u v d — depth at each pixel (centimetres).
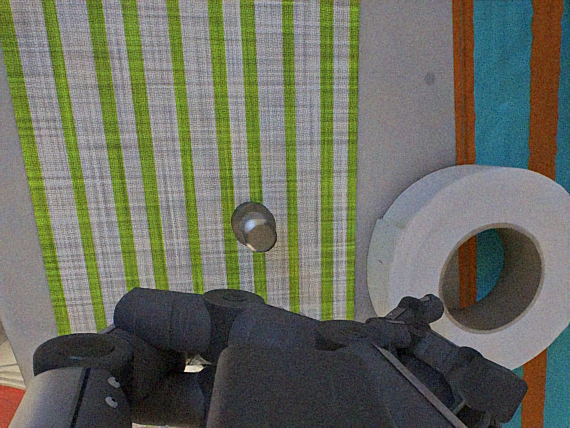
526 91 37.9
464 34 35.8
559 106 38.8
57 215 34.5
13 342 37.2
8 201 33.8
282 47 33.7
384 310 37.5
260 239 31.2
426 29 35.2
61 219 34.7
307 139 36.0
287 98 34.8
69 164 33.6
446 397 29.3
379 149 37.4
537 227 35.8
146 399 13.3
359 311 41.4
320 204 37.7
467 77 36.8
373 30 34.6
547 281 37.5
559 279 37.6
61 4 30.7
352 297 40.7
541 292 37.7
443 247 35.0
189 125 34.2
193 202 35.9
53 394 9.3
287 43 33.7
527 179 34.5
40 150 33.0
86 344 11.4
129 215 35.4
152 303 12.6
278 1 32.8
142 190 35.0
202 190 35.8
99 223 35.2
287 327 11.9
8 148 32.8
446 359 28.6
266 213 35.2
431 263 35.2
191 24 32.3
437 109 37.2
